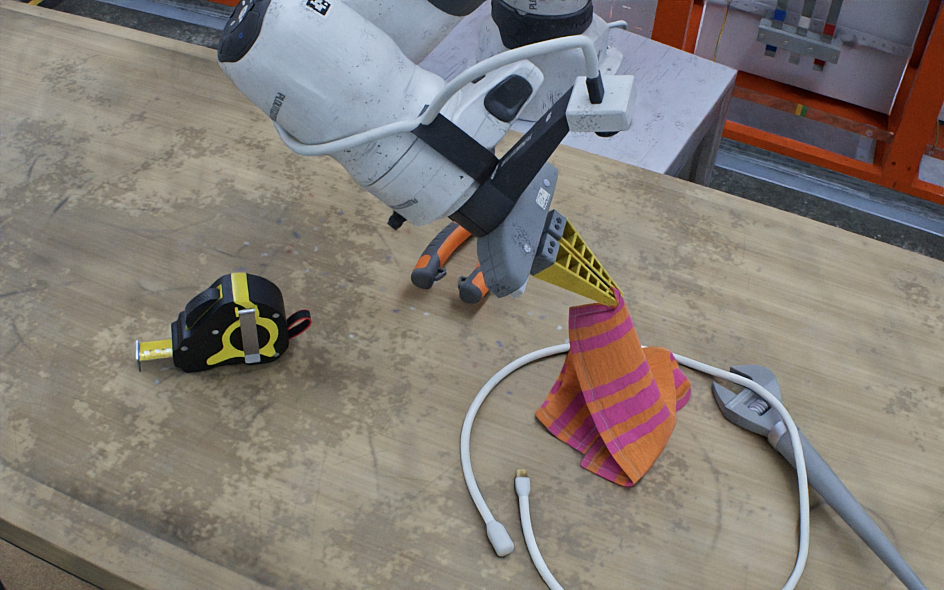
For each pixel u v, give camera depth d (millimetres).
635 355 776
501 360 869
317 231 967
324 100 639
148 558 720
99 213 970
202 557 724
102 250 935
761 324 913
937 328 922
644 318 911
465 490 778
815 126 2554
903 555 751
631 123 1314
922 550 754
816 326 915
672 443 818
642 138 1293
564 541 751
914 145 2316
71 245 938
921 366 888
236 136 1061
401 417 822
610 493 782
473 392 844
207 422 808
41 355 844
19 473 762
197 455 785
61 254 929
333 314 895
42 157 1025
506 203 703
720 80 1398
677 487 788
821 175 2493
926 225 2437
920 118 2267
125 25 2881
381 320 893
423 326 891
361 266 938
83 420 801
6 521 732
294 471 781
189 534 737
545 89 1282
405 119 655
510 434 816
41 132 1054
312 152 660
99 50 1166
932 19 2687
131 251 936
